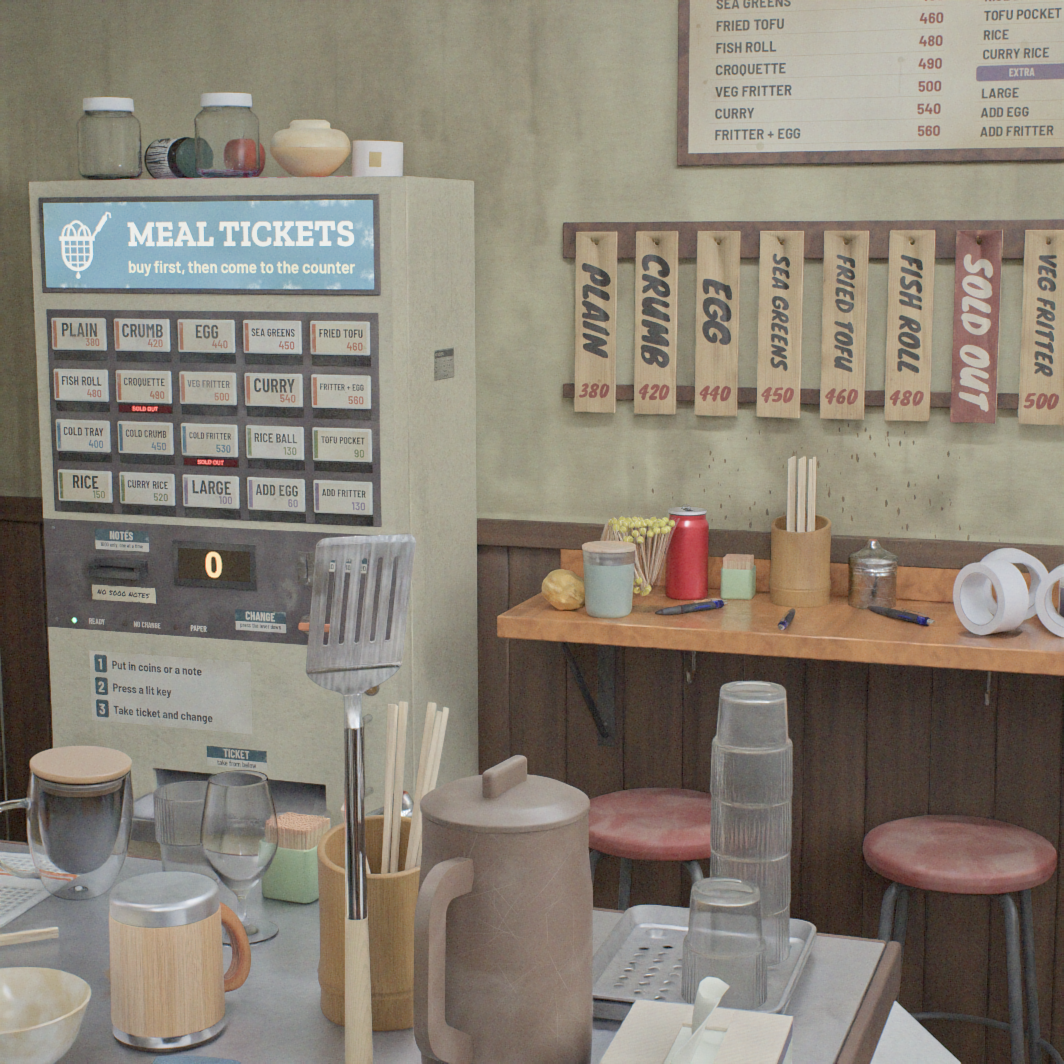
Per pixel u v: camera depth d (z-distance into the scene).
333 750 3.093
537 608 3.065
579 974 1.306
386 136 3.312
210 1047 1.411
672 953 1.573
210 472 3.088
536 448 3.308
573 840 1.290
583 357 3.225
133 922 1.391
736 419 3.186
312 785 3.168
